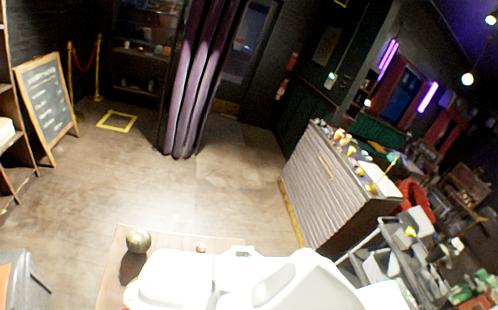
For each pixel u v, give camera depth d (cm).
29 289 51.9
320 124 198.7
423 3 233.9
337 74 219.0
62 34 152.7
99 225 124.2
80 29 182.7
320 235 153.6
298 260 9.5
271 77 310.6
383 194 126.8
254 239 169.0
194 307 10.0
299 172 205.4
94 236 115.9
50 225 103.7
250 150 288.5
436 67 324.2
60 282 80.7
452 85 358.5
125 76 272.4
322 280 8.2
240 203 199.5
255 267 18.1
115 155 186.2
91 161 166.6
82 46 201.4
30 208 103.2
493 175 361.9
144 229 48.4
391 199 125.2
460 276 195.6
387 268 118.4
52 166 140.5
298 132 283.1
